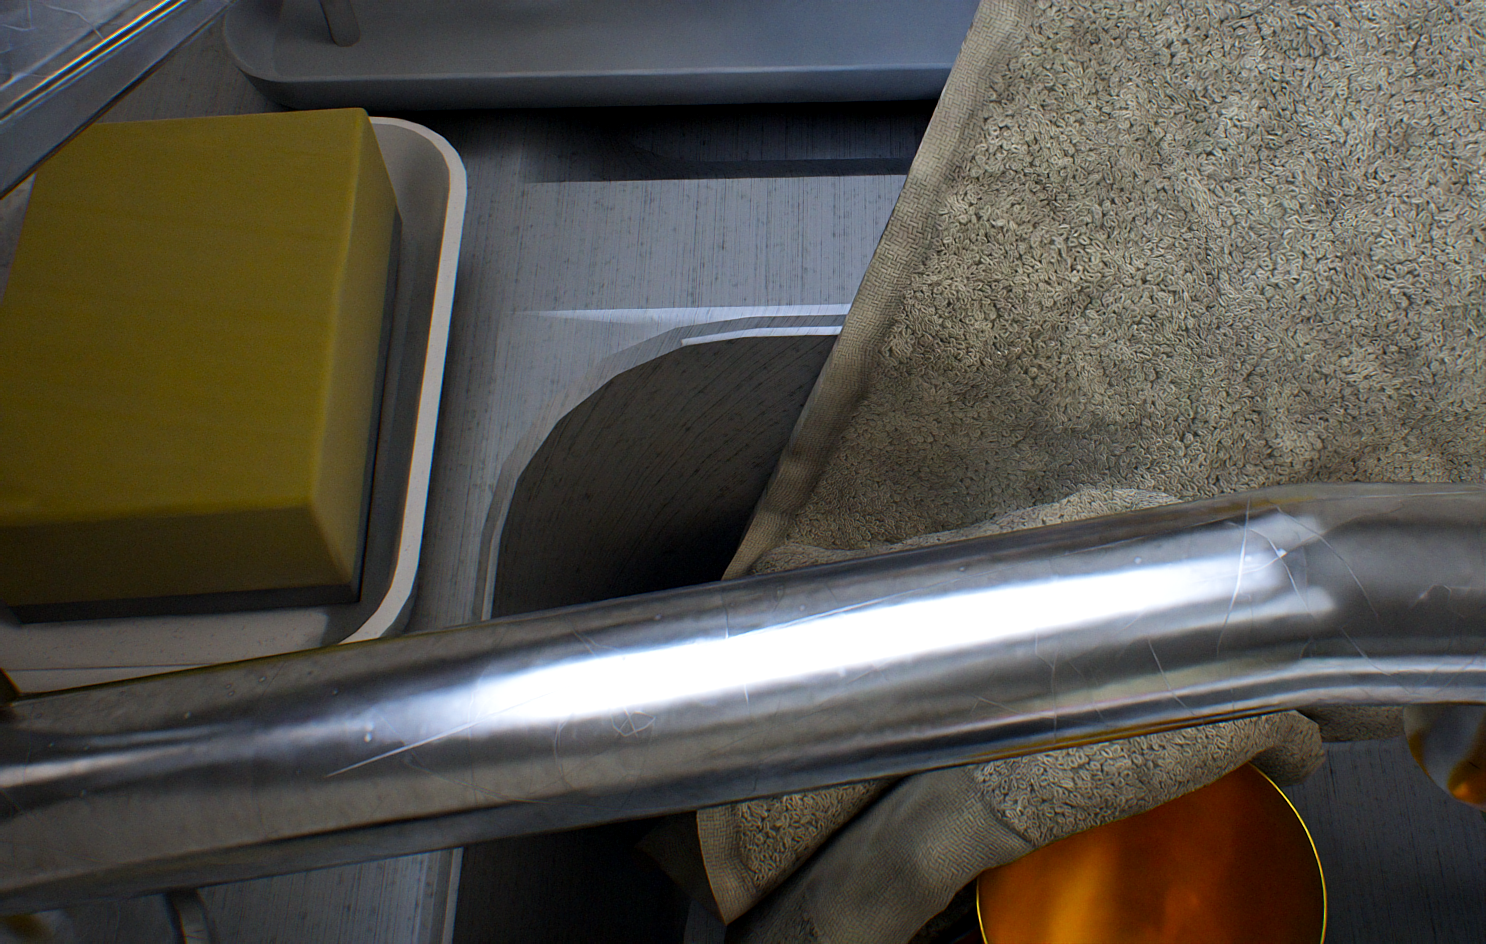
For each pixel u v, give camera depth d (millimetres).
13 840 232
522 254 408
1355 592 200
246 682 232
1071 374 402
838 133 441
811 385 413
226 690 232
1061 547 211
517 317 398
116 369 333
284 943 317
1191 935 443
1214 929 432
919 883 363
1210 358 396
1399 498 208
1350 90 382
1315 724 385
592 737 216
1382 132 382
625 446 410
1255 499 209
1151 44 383
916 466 426
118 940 281
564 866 403
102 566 327
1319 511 205
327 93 422
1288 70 382
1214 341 395
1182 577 204
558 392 388
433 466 376
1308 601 200
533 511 389
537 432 383
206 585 335
